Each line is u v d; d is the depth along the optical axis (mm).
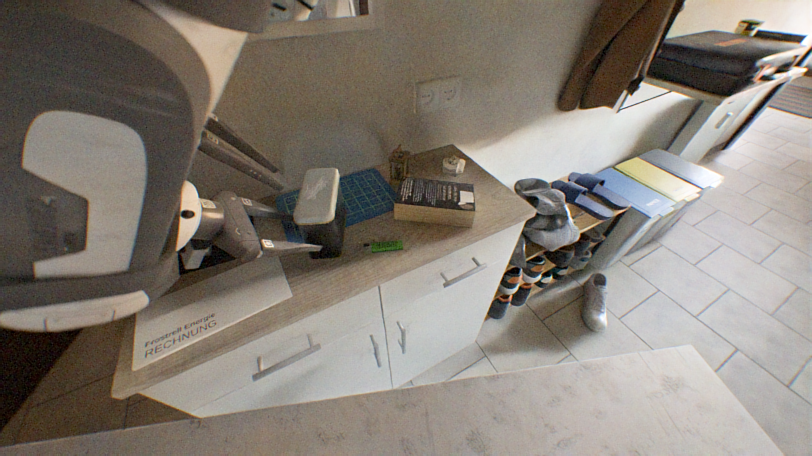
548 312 1386
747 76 886
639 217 1274
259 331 448
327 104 632
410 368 1007
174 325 448
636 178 1435
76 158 98
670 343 1280
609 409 386
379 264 542
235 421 375
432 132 826
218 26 99
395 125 751
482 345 1270
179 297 483
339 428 370
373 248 556
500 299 1165
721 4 1120
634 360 432
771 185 2140
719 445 358
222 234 361
